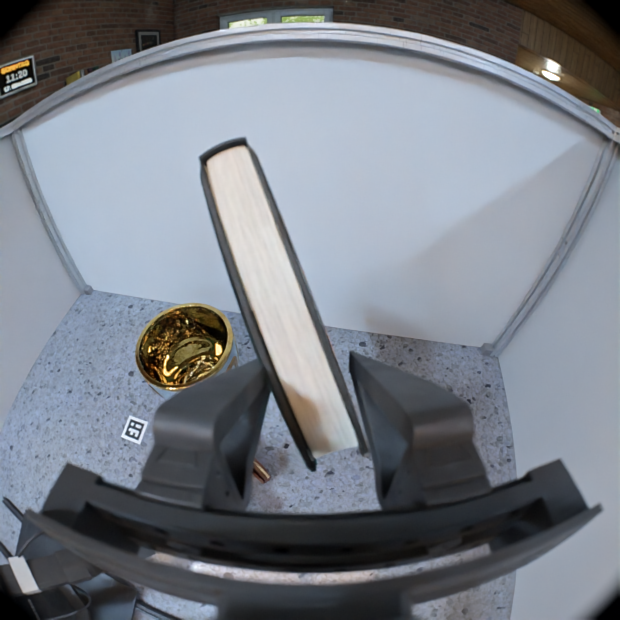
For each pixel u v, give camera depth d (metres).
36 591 0.089
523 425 0.524
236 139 0.115
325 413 0.122
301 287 0.117
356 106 0.368
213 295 0.764
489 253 0.519
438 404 0.073
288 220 0.556
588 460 0.285
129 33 1.316
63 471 0.052
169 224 0.600
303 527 0.050
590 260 0.366
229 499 0.074
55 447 0.471
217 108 0.392
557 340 0.462
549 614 0.158
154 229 0.616
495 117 0.320
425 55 0.278
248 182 0.119
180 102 0.382
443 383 0.667
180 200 0.548
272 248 0.120
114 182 0.518
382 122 0.381
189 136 0.435
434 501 0.053
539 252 0.480
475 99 0.309
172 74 0.337
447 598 0.315
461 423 0.067
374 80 0.329
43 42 0.604
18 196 0.465
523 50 1.588
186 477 0.059
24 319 0.576
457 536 0.051
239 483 0.092
